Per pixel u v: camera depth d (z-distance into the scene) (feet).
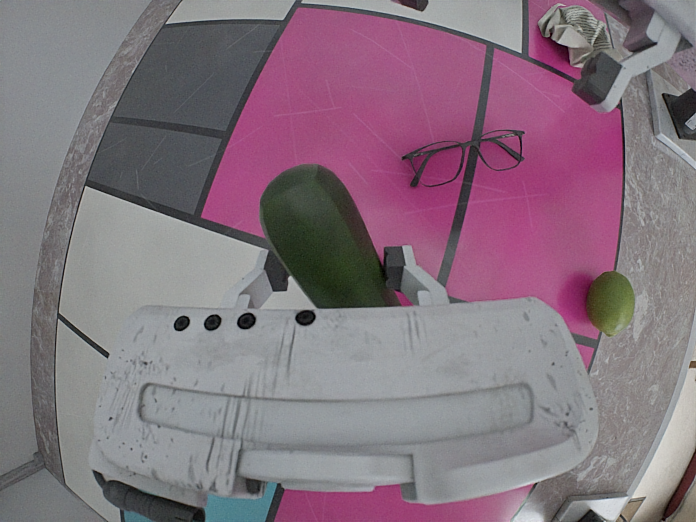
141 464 0.214
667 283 0.800
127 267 0.998
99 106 1.102
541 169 0.890
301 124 0.975
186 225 0.984
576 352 0.279
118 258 1.006
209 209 0.980
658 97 0.807
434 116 0.937
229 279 0.954
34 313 1.056
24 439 0.910
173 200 0.998
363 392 0.286
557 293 0.854
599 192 0.862
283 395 0.286
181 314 0.366
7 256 0.862
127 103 1.073
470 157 0.916
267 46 1.020
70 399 0.992
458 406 0.273
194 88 1.035
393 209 0.925
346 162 0.950
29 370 1.031
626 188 0.852
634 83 0.872
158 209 1.002
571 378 0.253
